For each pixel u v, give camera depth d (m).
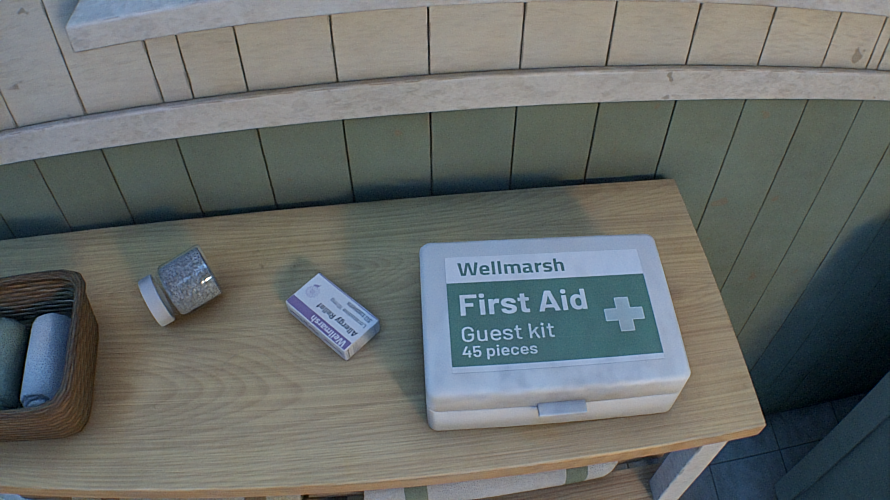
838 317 1.262
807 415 1.607
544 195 0.838
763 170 0.888
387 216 0.817
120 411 0.655
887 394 0.992
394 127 0.767
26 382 0.614
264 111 0.709
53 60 0.624
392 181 0.833
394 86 0.706
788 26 0.699
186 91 0.687
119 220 0.822
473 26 0.673
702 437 0.645
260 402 0.668
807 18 0.691
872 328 1.332
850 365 1.469
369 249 0.787
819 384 1.524
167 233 0.801
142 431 0.642
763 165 0.880
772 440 1.570
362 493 0.885
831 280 1.143
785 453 1.546
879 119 0.828
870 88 0.765
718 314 0.733
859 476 1.078
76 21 0.514
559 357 0.616
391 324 0.726
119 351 0.699
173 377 0.682
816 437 1.568
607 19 0.680
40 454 0.618
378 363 0.698
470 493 0.828
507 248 0.692
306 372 0.690
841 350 1.391
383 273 0.766
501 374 0.606
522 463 0.632
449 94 0.723
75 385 0.605
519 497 0.874
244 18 0.538
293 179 0.809
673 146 0.836
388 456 0.636
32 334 0.652
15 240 0.794
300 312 0.710
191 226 0.808
